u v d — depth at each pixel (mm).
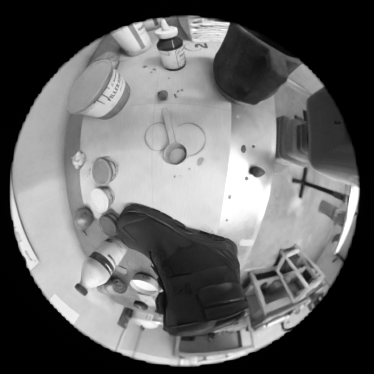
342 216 335
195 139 228
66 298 162
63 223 269
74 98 119
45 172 187
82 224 243
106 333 247
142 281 321
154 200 266
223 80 137
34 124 96
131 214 229
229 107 204
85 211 261
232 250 240
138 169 251
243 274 1443
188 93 203
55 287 140
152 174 252
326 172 263
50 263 166
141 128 229
